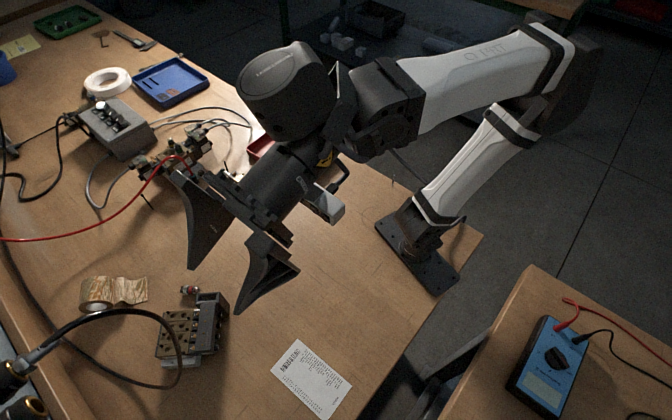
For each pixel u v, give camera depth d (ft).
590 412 1.654
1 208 2.452
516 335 1.888
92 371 1.784
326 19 9.241
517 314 1.960
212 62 8.987
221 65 8.891
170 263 2.175
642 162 6.680
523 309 1.978
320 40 8.489
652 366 1.776
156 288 2.072
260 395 1.717
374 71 1.028
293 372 1.782
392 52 8.163
